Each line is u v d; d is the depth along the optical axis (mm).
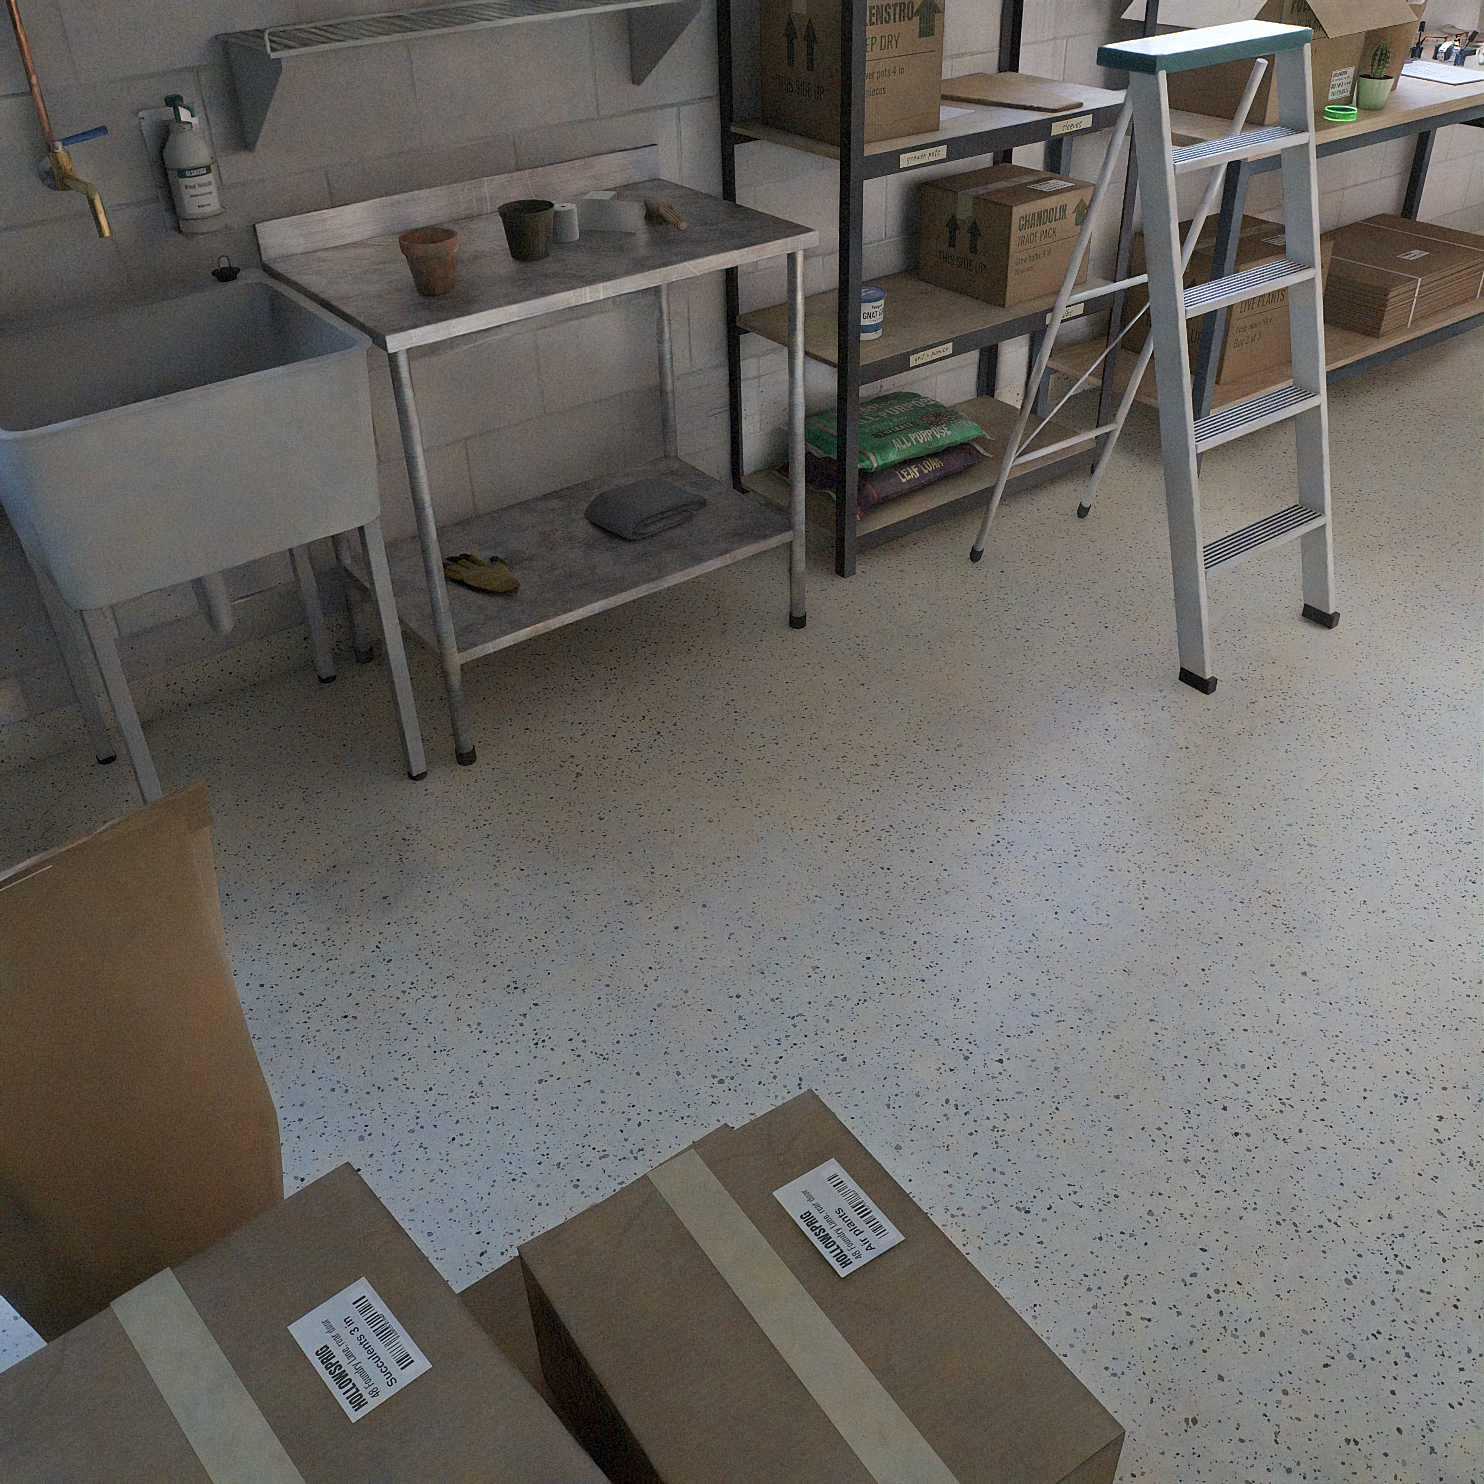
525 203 2604
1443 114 3710
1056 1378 1058
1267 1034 2166
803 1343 1087
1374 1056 2123
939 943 2353
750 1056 2162
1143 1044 2158
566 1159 2013
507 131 2847
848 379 3095
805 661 3083
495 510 3182
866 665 3063
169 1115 1302
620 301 3190
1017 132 3061
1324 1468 1617
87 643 2812
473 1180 1987
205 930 1336
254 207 2621
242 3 2448
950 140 2960
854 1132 2038
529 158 2902
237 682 3049
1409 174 4831
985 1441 1019
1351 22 3264
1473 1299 1786
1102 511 3636
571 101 2899
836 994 2264
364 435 2343
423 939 2396
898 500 3493
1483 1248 1846
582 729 2895
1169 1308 1792
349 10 2560
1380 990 2234
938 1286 1125
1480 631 3109
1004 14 3454
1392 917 2370
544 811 2675
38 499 2081
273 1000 2287
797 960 2330
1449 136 4873
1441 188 4992
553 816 2662
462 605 2832
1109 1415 1033
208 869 1365
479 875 2528
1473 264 4283
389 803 2709
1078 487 3756
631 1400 1054
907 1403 1045
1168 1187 1943
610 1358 1082
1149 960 2305
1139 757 2762
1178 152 2622
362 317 2351
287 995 2295
